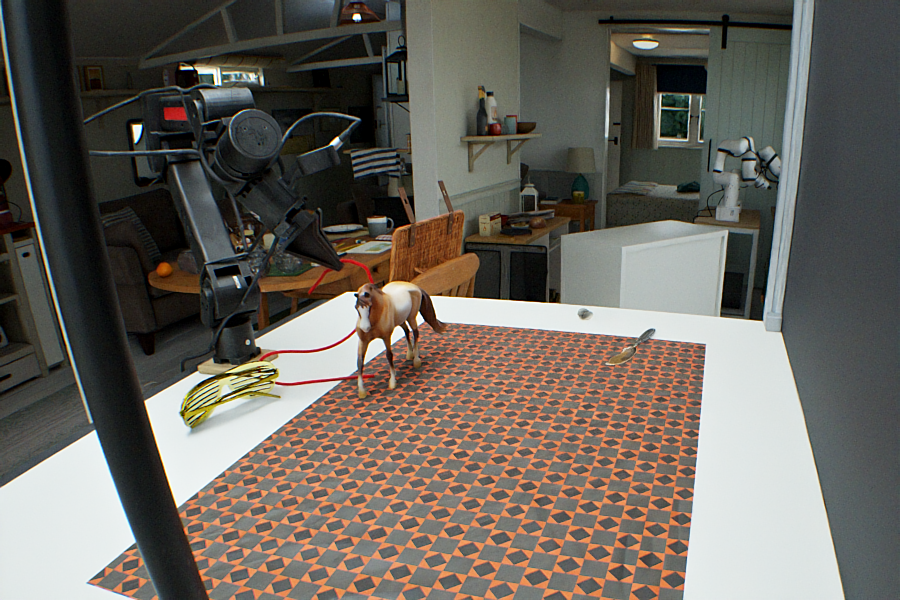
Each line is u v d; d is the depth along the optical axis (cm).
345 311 115.7
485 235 340.2
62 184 14.5
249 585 47.6
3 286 300.7
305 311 117.1
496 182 374.2
